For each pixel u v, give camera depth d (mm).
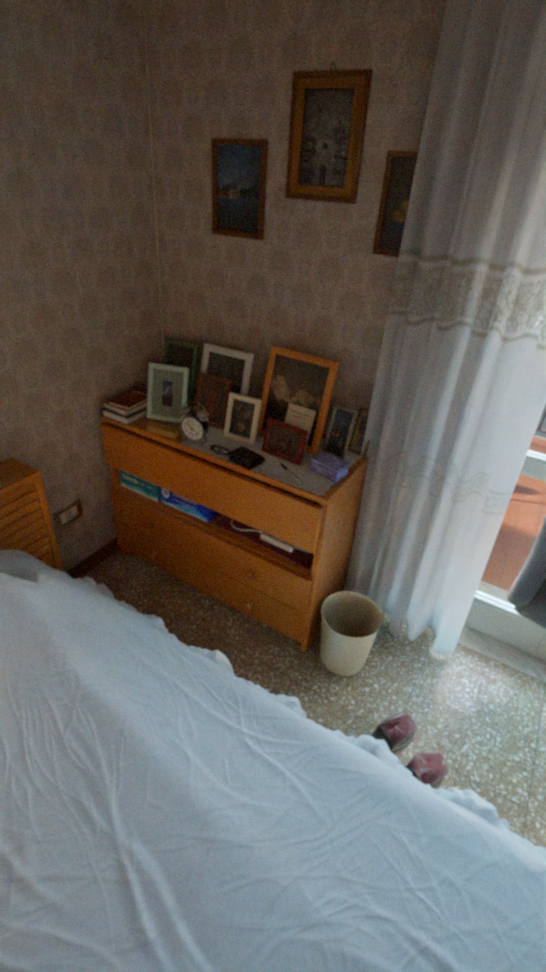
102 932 706
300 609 1622
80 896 732
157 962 688
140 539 1955
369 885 797
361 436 1597
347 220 1388
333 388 1653
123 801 834
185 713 1004
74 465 1783
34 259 1396
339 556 1707
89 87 1363
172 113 1521
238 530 1724
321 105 1283
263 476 1470
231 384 1752
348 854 833
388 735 1420
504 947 738
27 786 819
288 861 809
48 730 888
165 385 1706
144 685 1027
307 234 1467
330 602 1692
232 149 1462
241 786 899
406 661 1739
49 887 732
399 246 1337
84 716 918
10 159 1250
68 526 1856
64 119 1334
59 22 1236
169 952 699
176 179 1617
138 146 1567
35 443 1606
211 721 1007
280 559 1614
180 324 1883
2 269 1327
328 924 744
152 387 1717
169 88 1490
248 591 1729
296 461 1525
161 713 980
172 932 716
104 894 739
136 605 1886
